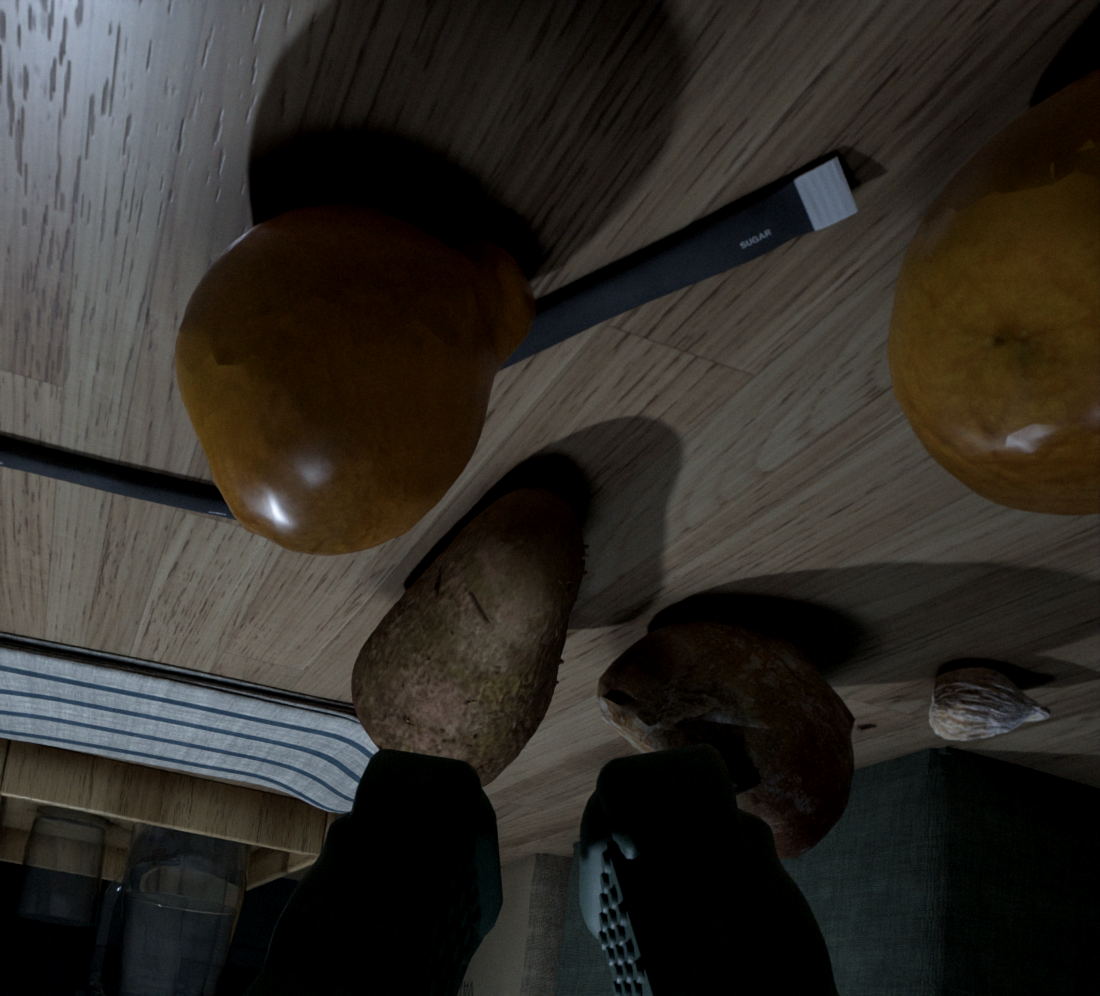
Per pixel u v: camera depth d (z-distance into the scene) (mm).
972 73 183
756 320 247
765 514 327
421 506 233
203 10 191
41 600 478
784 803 366
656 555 361
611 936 138
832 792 370
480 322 220
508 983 867
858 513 319
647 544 354
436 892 133
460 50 192
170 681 542
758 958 121
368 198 228
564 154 210
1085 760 491
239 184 229
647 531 346
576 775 630
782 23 179
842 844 543
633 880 129
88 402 319
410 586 378
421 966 129
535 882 856
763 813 368
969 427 182
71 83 210
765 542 343
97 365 300
